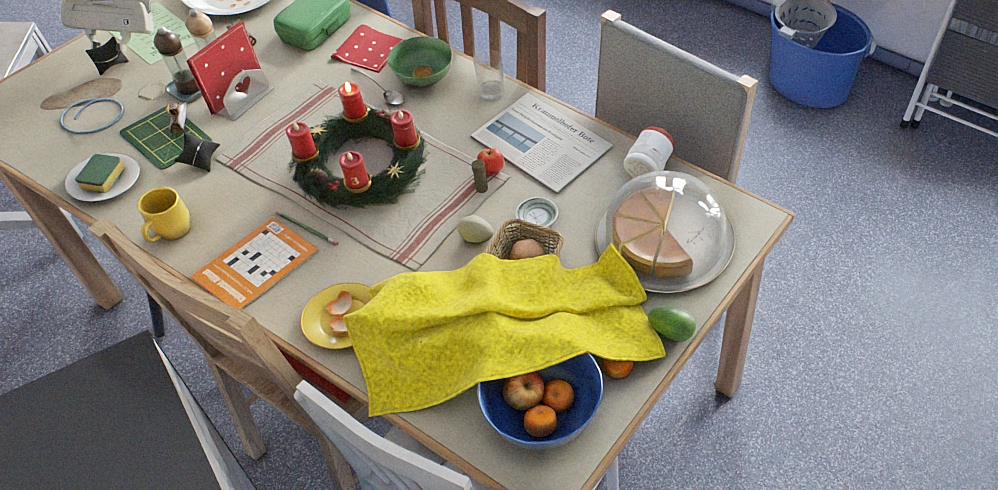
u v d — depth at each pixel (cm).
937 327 285.8
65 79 241.8
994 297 292.8
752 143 333.7
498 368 178.2
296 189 219.4
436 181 221.3
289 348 193.0
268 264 205.3
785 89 345.7
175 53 229.2
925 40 344.2
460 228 206.7
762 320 287.0
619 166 224.7
